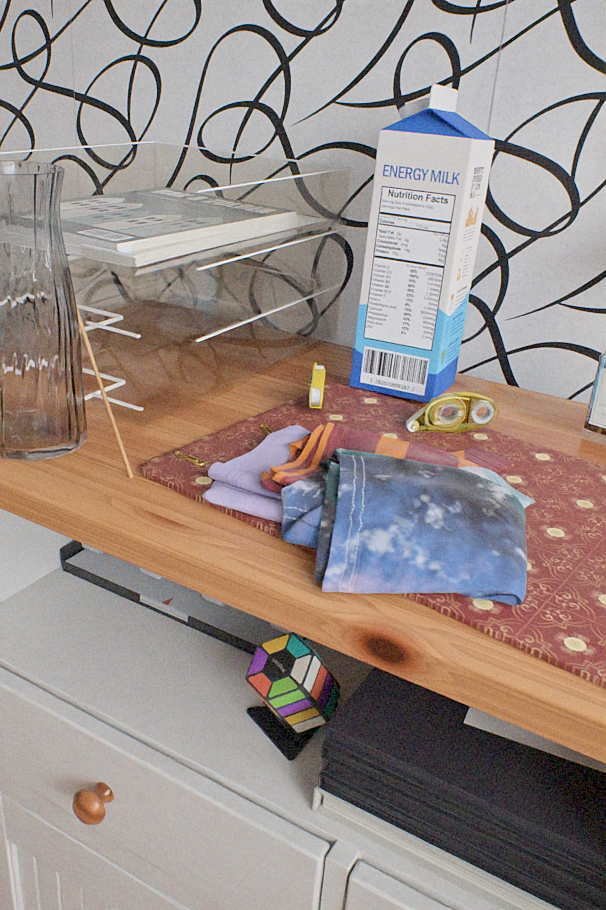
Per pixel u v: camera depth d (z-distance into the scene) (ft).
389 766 1.924
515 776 1.867
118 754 2.222
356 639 1.563
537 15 2.439
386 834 1.987
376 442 2.038
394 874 1.941
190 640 2.630
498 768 1.885
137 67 3.193
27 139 3.601
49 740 2.376
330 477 1.817
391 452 1.993
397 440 2.070
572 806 1.801
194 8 2.987
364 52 2.732
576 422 2.499
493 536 1.686
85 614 2.715
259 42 2.906
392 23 2.655
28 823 2.633
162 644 2.604
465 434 2.327
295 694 2.136
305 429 2.195
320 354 2.917
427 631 1.535
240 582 1.667
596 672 1.437
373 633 1.538
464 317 2.636
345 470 1.841
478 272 2.793
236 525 1.834
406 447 2.023
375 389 2.565
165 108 3.193
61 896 2.766
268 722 2.316
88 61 3.298
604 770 1.898
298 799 2.096
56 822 2.551
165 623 2.699
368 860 1.970
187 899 2.326
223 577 1.687
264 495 1.883
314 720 2.233
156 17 3.077
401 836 1.962
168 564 1.758
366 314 2.502
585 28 2.388
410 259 2.396
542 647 1.490
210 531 1.804
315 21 2.780
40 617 2.686
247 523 1.839
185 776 2.148
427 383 2.490
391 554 1.633
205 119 3.120
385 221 2.391
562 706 1.386
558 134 2.521
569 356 2.735
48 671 2.460
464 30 2.554
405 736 1.956
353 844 1.987
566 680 1.436
